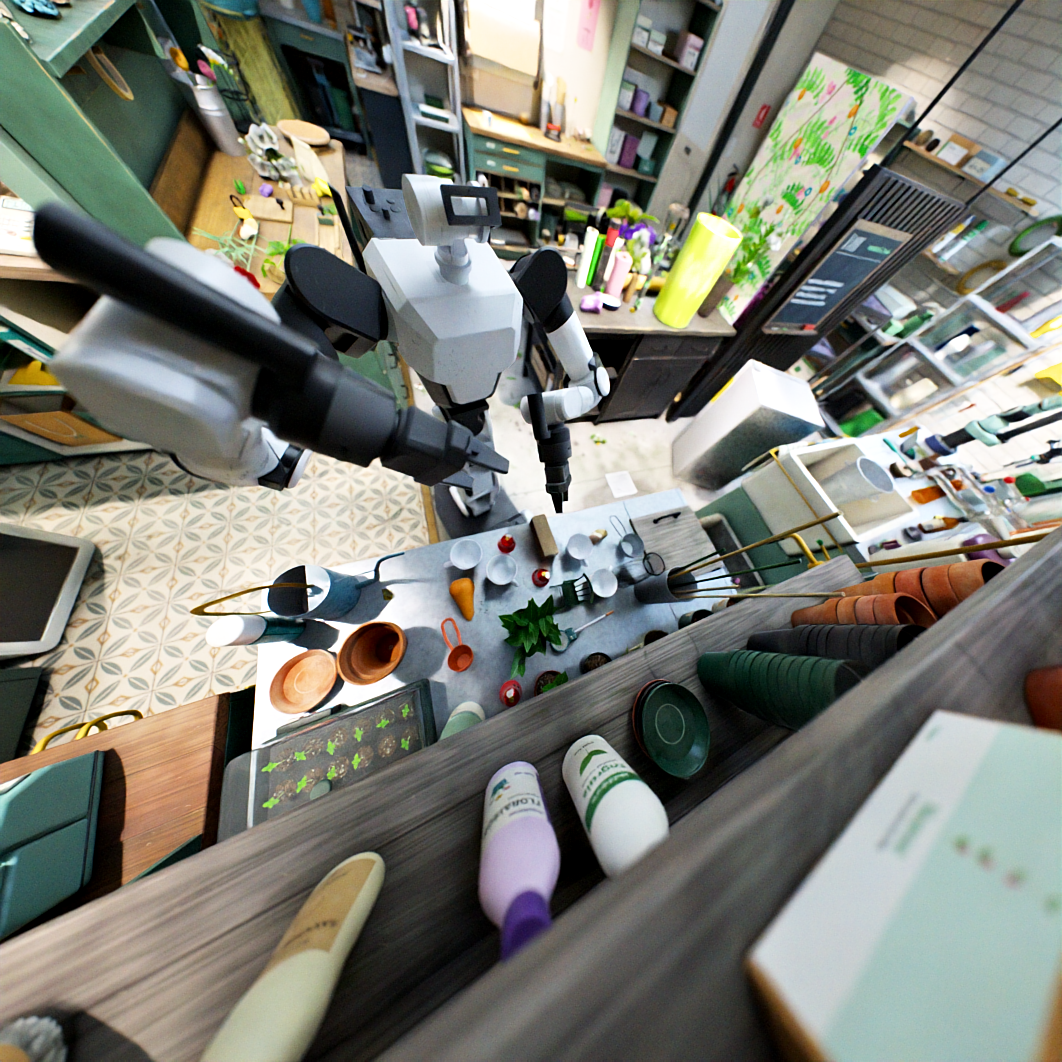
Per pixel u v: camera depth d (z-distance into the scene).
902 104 1.071
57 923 0.226
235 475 0.303
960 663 0.184
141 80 1.005
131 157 0.897
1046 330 1.879
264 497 1.492
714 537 1.734
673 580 0.775
